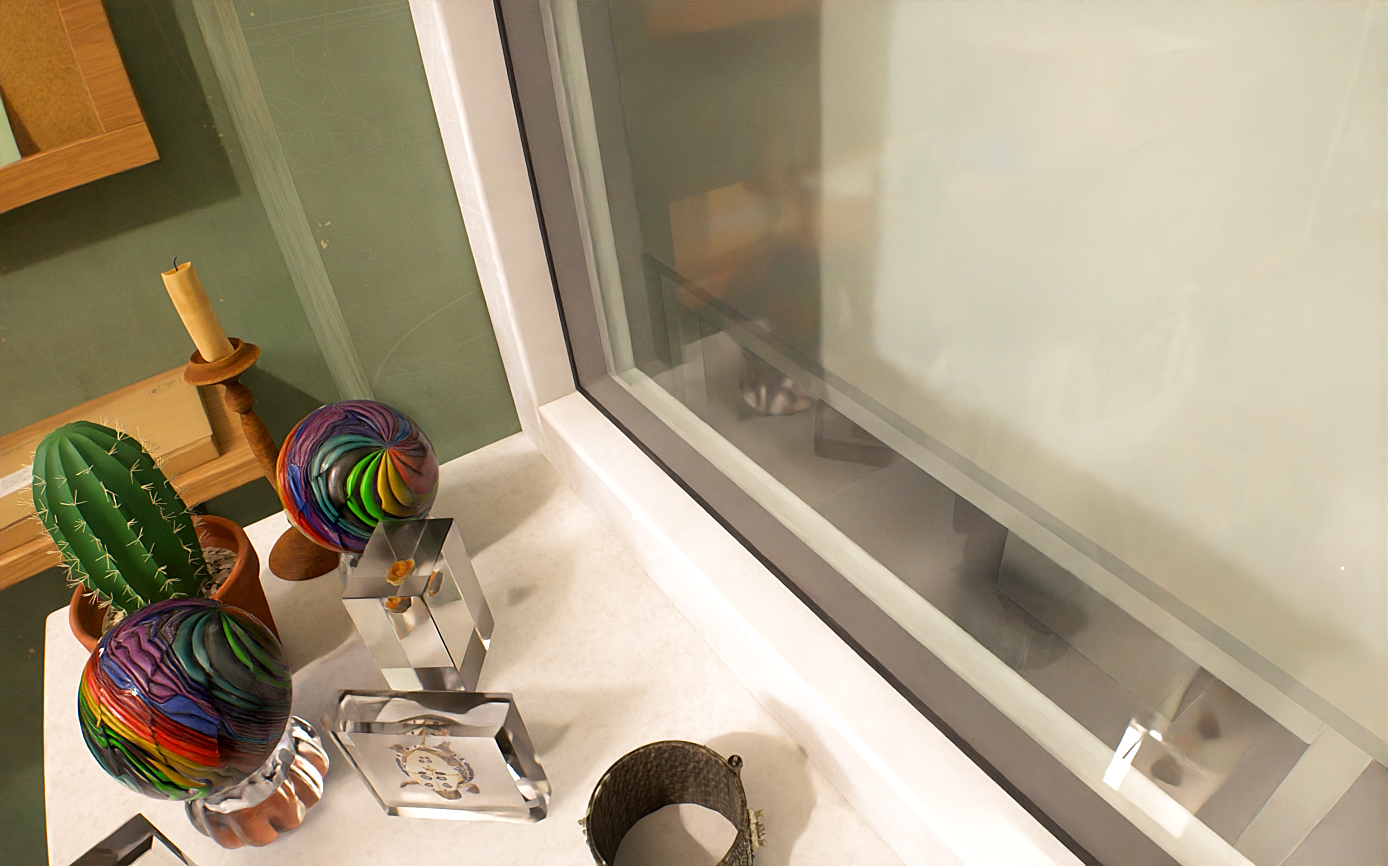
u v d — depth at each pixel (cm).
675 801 32.7
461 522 48.2
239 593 34.9
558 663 39.2
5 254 70.7
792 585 35.0
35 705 92.8
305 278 64.1
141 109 68.2
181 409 74.1
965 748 28.3
